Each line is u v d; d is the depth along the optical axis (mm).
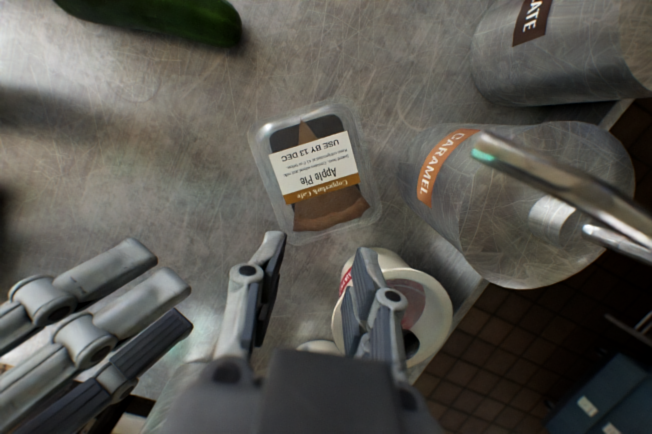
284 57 300
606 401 1467
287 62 302
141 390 419
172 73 297
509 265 207
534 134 182
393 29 299
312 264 377
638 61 173
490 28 277
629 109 1257
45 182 322
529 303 1543
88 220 338
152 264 182
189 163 326
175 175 329
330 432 58
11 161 313
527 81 252
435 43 306
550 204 182
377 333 129
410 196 308
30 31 280
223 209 346
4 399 122
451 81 319
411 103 323
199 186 335
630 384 1420
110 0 238
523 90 265
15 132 305
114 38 285
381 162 342
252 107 313
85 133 309
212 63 297
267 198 345
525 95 270
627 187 195
